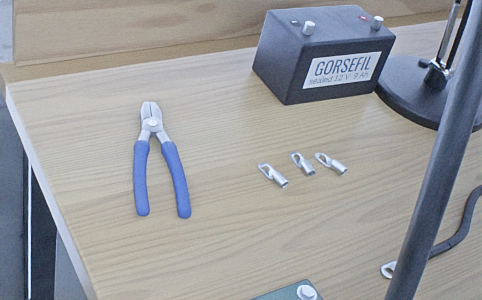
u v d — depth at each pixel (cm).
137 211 54.1
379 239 55.0
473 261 53.4
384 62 72.8
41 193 82.8
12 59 74.0
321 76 70.3
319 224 56.0
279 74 71.6
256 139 65.9
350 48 69.0
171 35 79.6
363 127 69.8
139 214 54.0
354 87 73.9
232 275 50.1
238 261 51.4
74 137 63.1
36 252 90.6
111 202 55.9
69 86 70.8
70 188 56.9
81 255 50.5
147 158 61.5
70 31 72.7
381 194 60.3
